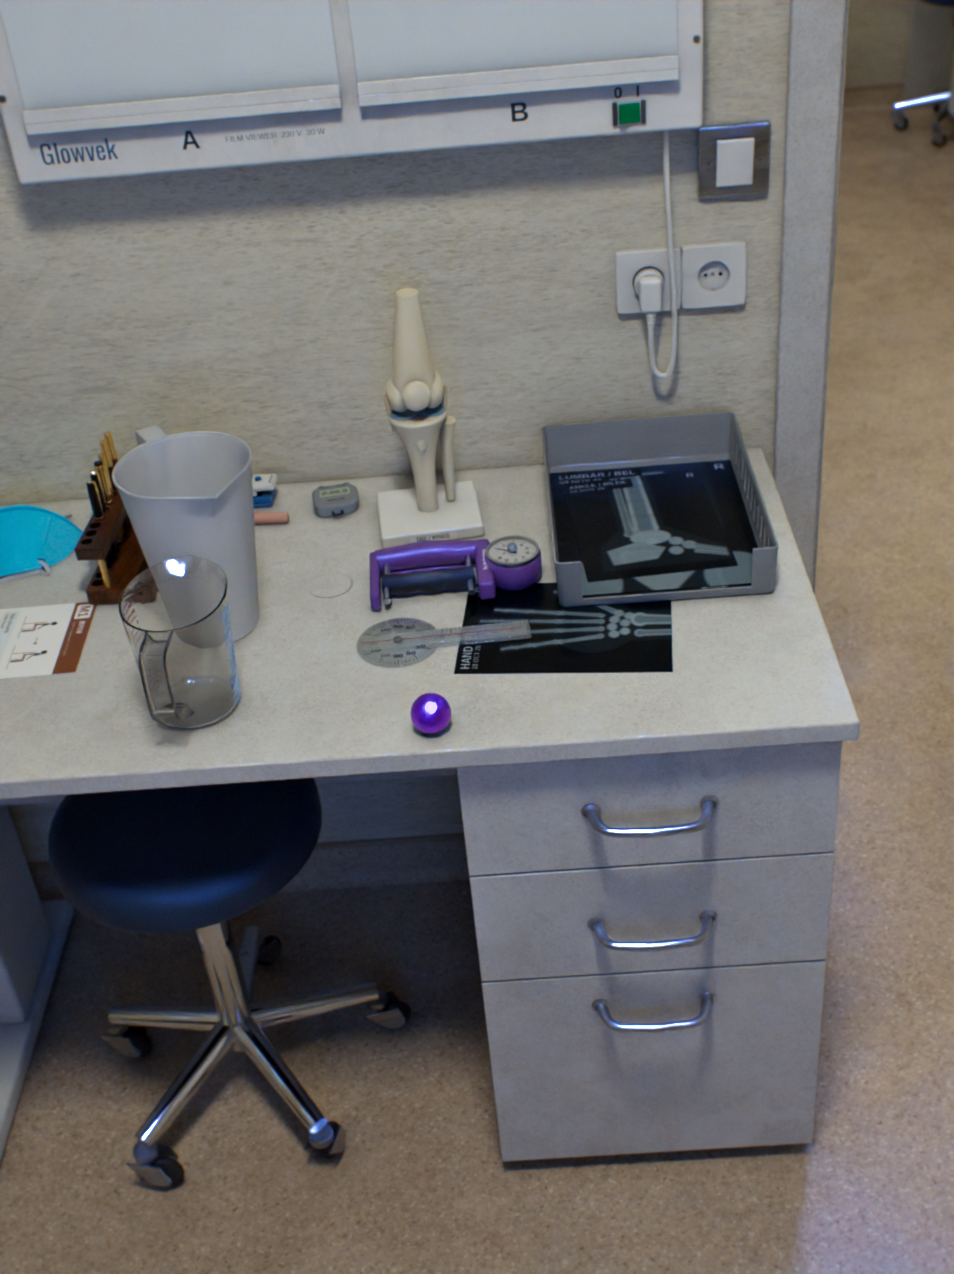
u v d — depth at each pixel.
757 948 1.741
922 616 2.948
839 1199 1.915
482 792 1.599
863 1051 2.102
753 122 1.768
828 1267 1.840
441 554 1.810
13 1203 2.009
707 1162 1.975
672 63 1.659
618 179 1.809
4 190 1.808
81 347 1.925
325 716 1.604
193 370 1.946
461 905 2.399
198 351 1.931
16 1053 2.170
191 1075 2.016
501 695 1.609
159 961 2.351
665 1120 1.920
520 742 1.541
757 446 2.019
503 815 1.618
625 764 1.579
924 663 2.823
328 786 2.354
